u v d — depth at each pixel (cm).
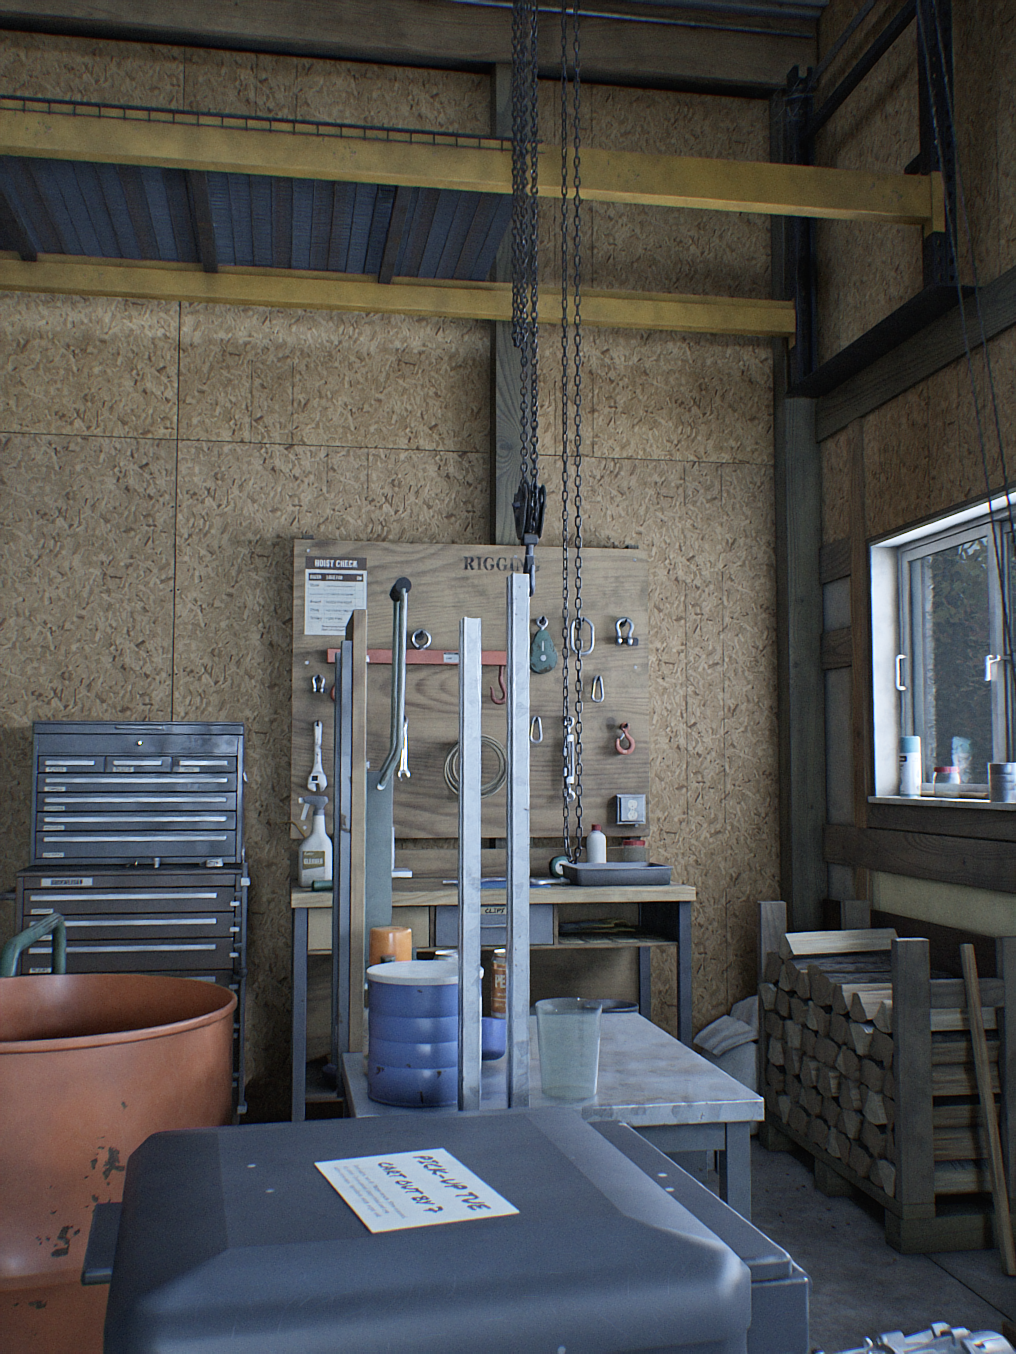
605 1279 101.9
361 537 484.5
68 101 345.8
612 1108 173.1
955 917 400.1
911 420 431.5
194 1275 98.9
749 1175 176.9
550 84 509.8
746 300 488.4
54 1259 167.3
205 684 471.0
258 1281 98.4
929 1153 338.4
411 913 413.0
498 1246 104.8
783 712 501.2
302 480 482.3
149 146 348.8
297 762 459.2
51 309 471.2
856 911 443.1
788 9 506.8
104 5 465.6
